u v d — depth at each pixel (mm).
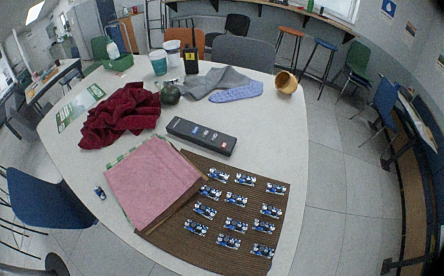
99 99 506
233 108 458
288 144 371
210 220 254
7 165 795
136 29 2215
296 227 236
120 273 550
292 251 203
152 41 2526
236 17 1638
